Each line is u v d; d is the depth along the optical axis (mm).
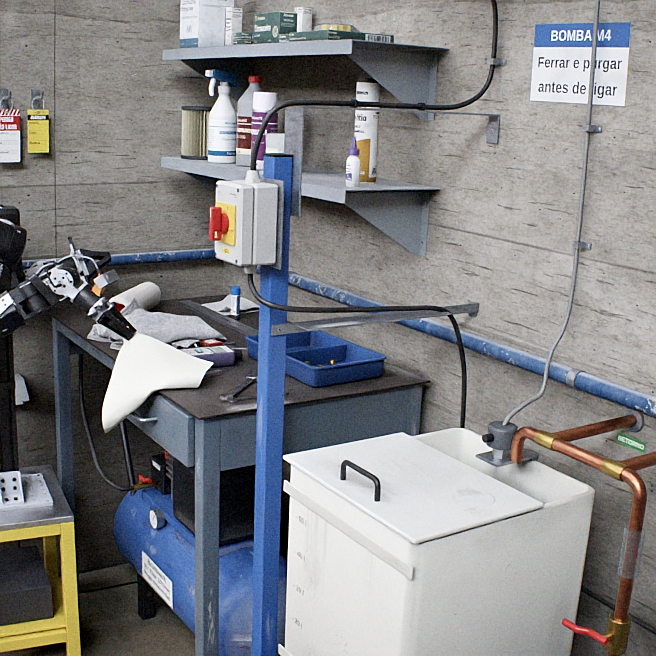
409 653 1475
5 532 2302
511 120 1902
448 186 2089
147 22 2720
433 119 2101
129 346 2107
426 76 2090
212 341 2364
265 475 1843
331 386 2108
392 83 2045
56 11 2569
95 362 2883
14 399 2385
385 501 1541
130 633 2691
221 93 2540
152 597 2761
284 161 1706
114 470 3001
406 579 1447
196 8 2570
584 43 1714
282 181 1668
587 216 1760
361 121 2094
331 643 1653
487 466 1873
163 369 2055
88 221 2768
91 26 2633
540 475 1749
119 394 2047
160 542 2507
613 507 1773
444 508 1522
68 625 2432
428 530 1442
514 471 1808
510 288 1957
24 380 2771
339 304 2504
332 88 2430
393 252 2283
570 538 1625
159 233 2901
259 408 1832
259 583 1910
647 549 1710
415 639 1470
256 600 1930
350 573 1577
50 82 2609
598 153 1720
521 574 1574
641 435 1701
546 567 1607
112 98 2719
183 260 2917
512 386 1981
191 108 2634
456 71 2025
